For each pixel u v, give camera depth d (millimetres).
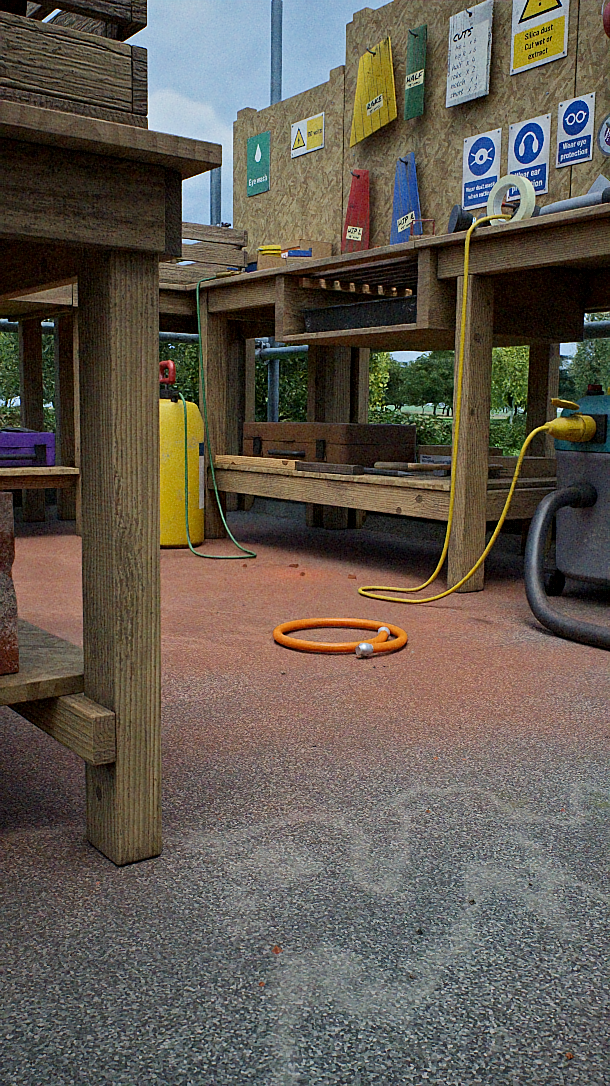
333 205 3465
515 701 1404
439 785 1082
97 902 813
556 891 845
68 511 3646
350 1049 631
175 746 1194
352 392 3468
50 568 2537
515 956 742
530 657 1661
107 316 816
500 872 878
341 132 3404
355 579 2428
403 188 3116
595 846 935
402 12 3123
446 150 3008
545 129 2699
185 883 848
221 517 3186
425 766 1139
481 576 2287
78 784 1068
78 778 1085
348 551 2936
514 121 2788
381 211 3265
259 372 47065
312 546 3033
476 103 2898
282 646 1723
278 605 2087
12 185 740
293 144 3624
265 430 3068
